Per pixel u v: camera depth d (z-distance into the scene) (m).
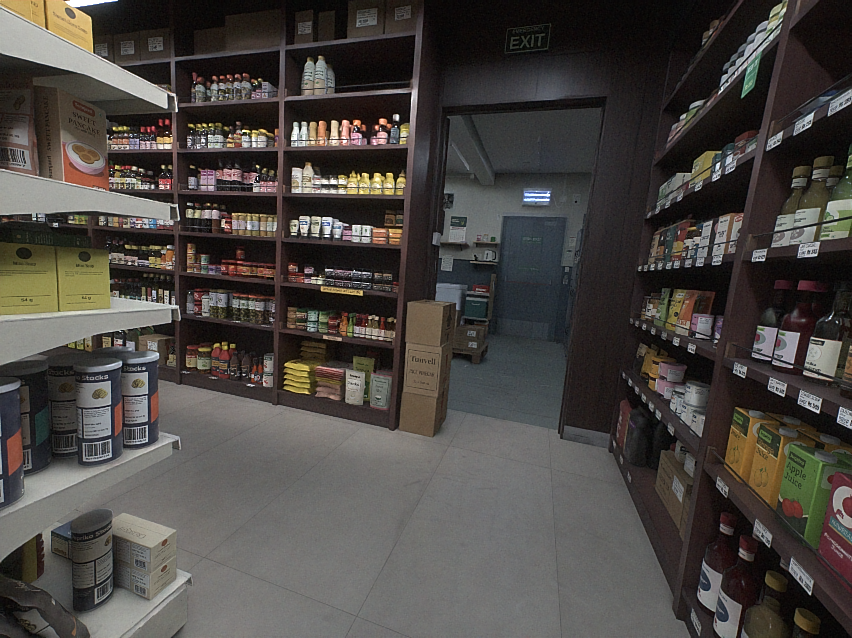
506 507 1.711
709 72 1.701
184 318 2.920
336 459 2.009
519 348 5.569
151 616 0.953
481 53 2.404
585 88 2.244
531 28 2.278
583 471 2.094
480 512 1.660
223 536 1.408
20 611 0.763
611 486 1.965
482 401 3.108
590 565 1.408
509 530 1.559
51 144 0.732
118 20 3.099
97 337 3.192
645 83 2.156
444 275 6.874
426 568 1.328
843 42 0.961
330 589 1.215
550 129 4.395
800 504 0.806
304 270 2.547
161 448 0.934
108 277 0.821
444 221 6.772
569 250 6.155
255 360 2.762
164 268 2.940
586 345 2.385
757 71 1.119
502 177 6.387
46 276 0.722
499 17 2.351
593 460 2.234
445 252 6.825
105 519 0.950
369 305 2.815
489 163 5.731
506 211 6.422
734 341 1.090
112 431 0.837
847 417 0.664
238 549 1.351
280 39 2.371
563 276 6.246
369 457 2.056
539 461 2.165
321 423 2.441
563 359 5.037
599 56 2.207
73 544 0.924
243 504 1.594
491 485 1.879
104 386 0.812
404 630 1.099
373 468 1.948
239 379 2.818
